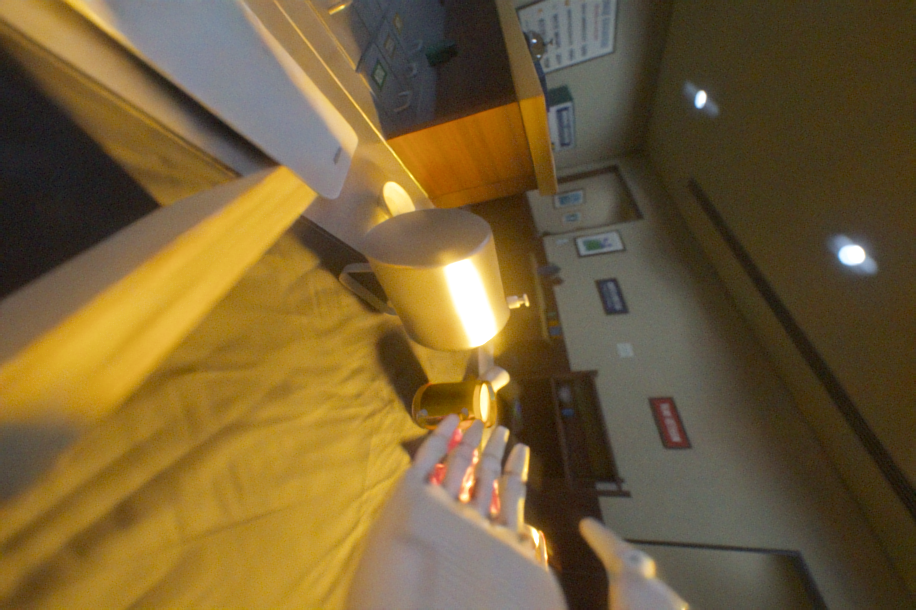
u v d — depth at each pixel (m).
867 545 1.625
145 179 0.180
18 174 0.136
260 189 0.136
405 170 0.549
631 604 0.104
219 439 0.187
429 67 0.872
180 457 0.167
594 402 2.380
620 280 2.879
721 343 2.345
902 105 1.095
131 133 0.179
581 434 2.288
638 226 3.150
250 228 0.127
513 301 0.583
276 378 0.230
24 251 0.133
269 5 0.313
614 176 4.150
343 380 0.294
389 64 0.580
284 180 0.150
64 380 0.073
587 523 0.156
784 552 1.689
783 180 1.702
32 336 0.076
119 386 0.081
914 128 1.076
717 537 1.800
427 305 0.269
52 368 0.072
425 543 0.096
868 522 1.665
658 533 1.881
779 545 1.714
